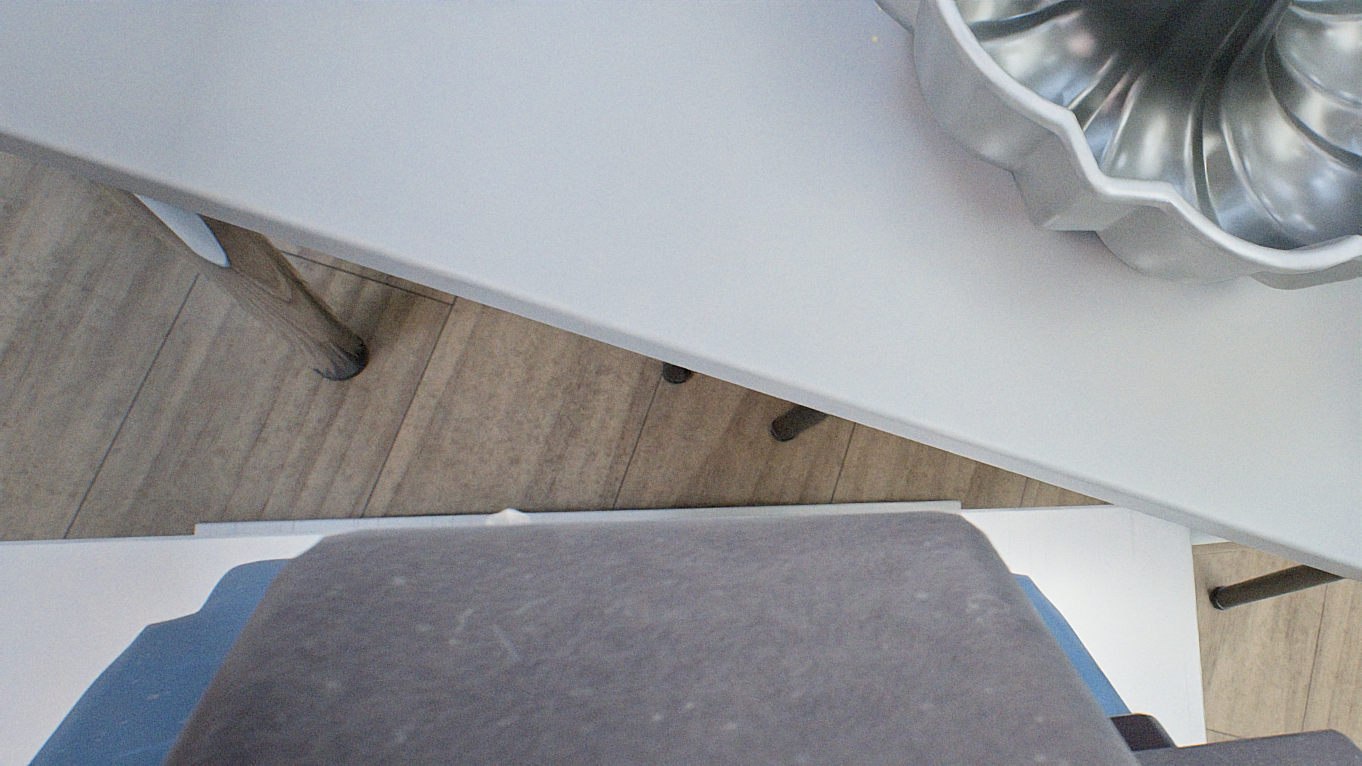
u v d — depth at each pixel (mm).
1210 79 418
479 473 989
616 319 350
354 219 329
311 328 821
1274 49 436
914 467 1129
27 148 312
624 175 359
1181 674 535
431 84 344
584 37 363
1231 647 1214
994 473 1157
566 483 1012
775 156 378
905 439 1131
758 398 1087
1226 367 424
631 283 353
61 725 79
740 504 1062
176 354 927
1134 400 408
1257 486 419
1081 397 401
